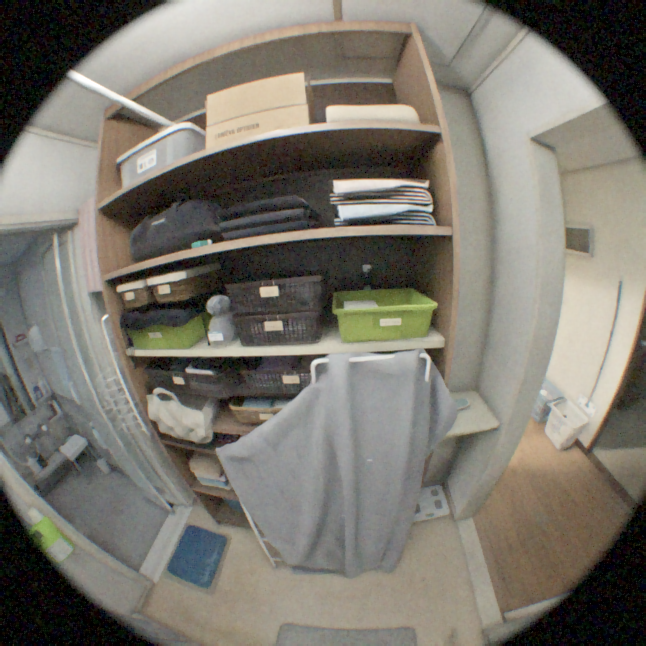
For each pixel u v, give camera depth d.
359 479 0.704
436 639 0.376
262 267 0.996
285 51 0.460
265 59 0.490
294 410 0.651
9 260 0.734
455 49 0.366
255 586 0.769
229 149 0.513
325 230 0.571
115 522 0.921
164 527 1.043
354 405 0.639
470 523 1.018
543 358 0.680
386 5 0.237
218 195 0.898
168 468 1.194
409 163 0.745
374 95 0.698
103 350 0.870
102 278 0.651
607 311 0.990
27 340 0.982
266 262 0.987
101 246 0.622
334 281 0.995
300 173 0.844
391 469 0.678
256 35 0.341
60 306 0.689
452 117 0.701
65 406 1.273
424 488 1.379
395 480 0.678
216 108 0.501
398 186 0.583
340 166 0.799
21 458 0.711
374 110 0.473
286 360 0.864
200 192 0.859
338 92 0.705
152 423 0.878
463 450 1.195
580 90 0.165
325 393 0.622
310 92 0.540
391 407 0.621
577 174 0.975
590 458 0.979
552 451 1.277
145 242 0.702
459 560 0.793
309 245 0.941
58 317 0.725
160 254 0.746
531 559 0.579
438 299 0.704
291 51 0.464
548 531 0.684
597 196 0.848
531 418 1.743
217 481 1.026
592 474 0.845
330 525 0.775
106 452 1.368
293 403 0.649
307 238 0.580
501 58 0.318
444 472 1.367
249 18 0.267
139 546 0.819
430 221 0.603
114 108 0.411
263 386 0.789
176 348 0.752
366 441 0.679
